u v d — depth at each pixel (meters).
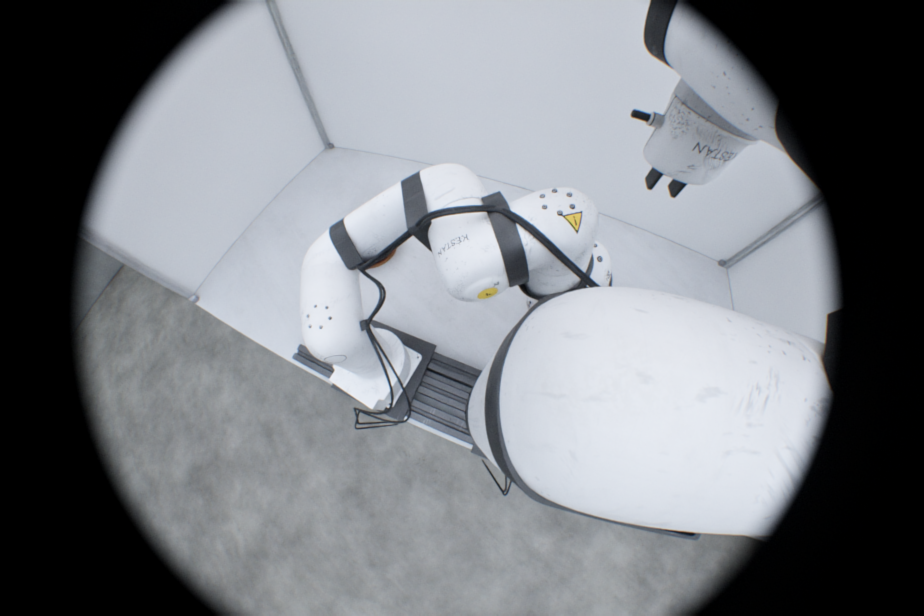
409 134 0.791
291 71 0.657
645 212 0.700
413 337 0.552
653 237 0.741
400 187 0.268
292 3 0.480
